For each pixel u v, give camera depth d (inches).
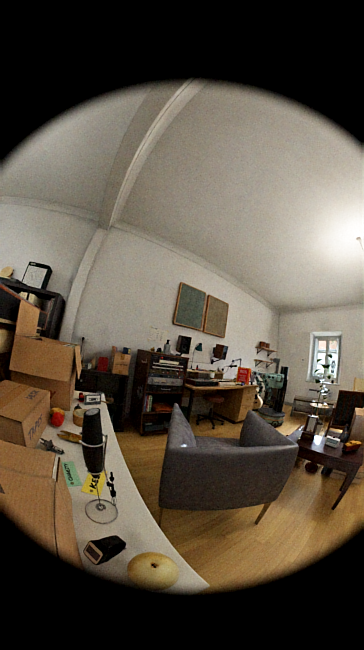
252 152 28.19
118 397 74.56
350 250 53.83
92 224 68.16
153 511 23.85
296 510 20.46
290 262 89.68
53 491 3.51
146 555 2.64
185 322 103.20
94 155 28.39
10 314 16.27
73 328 66.84
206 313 114.16
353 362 103.20
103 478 10.78
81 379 55.43
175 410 40.42
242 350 141.66
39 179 28.08
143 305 89.51
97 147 24.76
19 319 17.98
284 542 10.45
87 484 8.99
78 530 3.46
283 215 54.89
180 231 84.18
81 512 5.39
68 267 63.40
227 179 44.02
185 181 48.05
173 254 101.03
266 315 170.14
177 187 51.80
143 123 15.54
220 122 18.10
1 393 9.72
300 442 37.16
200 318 110.39
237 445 39.43
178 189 52.98
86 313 70.84
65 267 62.38
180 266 104.29
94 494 8.10
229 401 105.43
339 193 27.82
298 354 159.94
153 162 37.75
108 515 6.32
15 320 18.53
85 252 68.14
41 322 33.76
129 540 4.38
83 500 6.82
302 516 17.21
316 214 45.31
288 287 123.50
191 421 96.00
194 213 68.09
